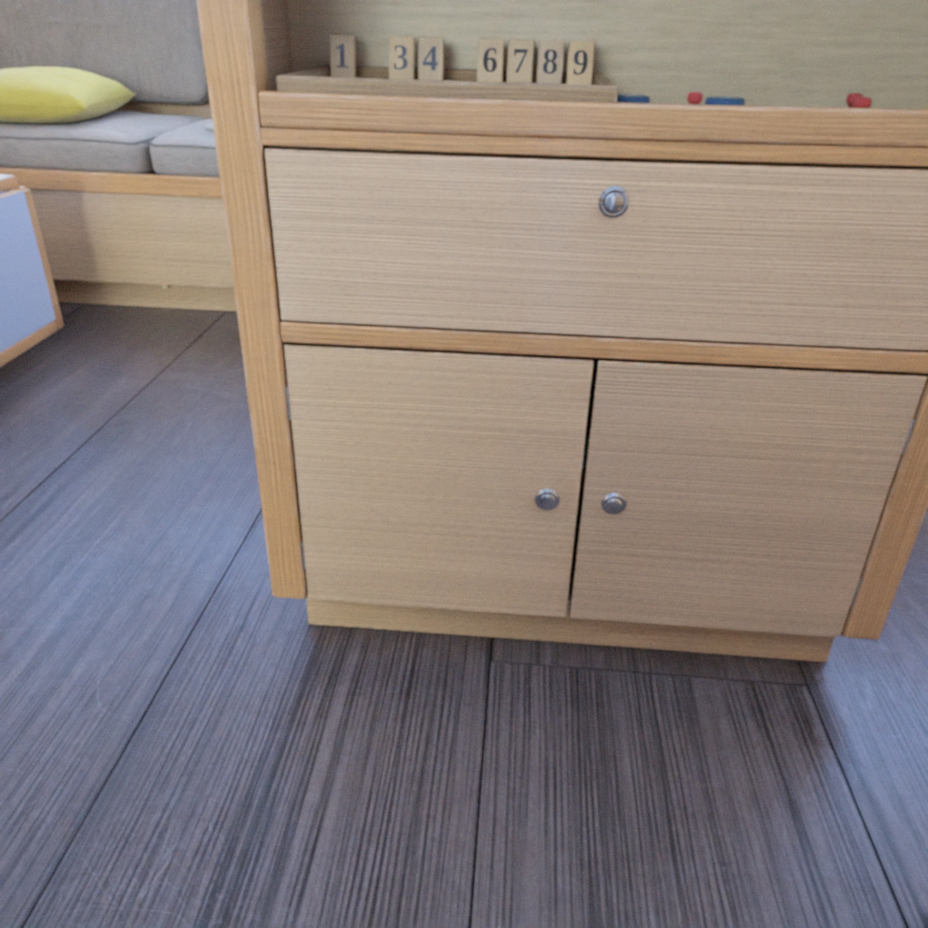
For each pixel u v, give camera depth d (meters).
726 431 0.840
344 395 0.855
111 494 1.358
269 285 0.802
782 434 0.836
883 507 0.875
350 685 0.983
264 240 0.780
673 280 0.766
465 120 0.714
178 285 2.130
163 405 1.666
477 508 0.912
